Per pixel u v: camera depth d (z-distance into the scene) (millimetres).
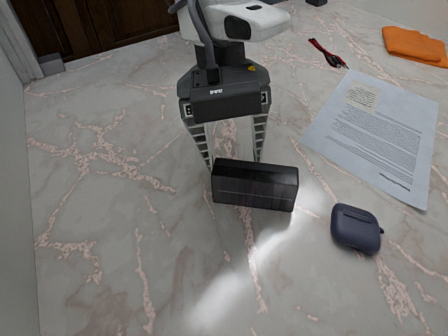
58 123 467
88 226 329
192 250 314
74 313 262
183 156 423
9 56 514
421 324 270
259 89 232
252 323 263
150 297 276
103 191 368
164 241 320
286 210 355
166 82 582
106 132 456
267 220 347
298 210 361
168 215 346
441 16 838
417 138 483
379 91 596
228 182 333
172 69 625
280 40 782
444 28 841
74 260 299
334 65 671
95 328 254
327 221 351
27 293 255
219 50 279
